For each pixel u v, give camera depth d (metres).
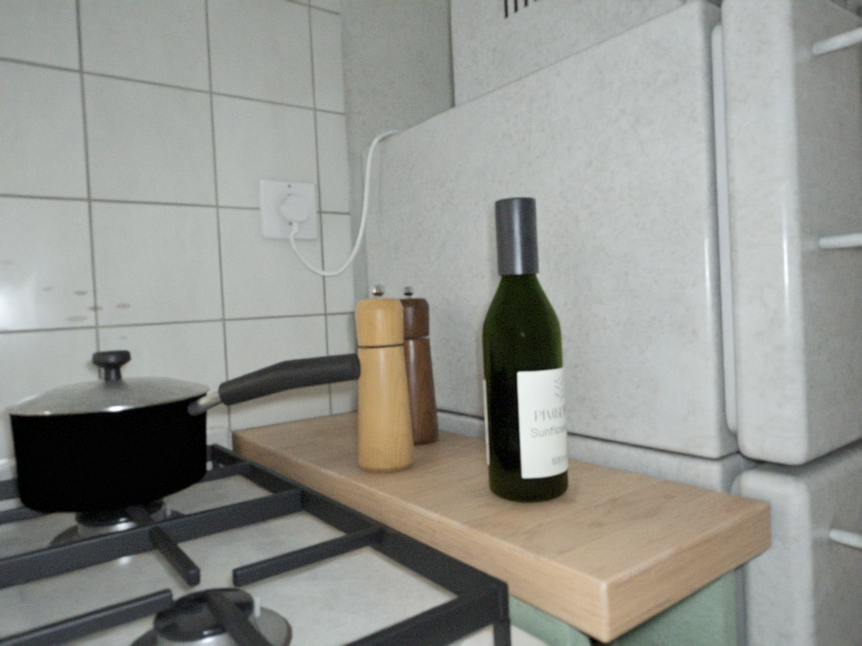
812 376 0.461
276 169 0.867
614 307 0.573
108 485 0.508
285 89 0.876
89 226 0.727
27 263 0.690
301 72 0.891
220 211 0.819
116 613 0.341
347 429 0.805
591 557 0.376
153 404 0.523
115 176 0.745
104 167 0.738
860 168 0.521
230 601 0.343
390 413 0.589
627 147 0.553
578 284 0.606
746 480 0.485
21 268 0.687
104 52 0.739
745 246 0.474
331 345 0.915
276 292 0.865
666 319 0.531
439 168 0.772
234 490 0.700
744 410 0.482
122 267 0.748
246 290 0.839
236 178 0.833
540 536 0.413
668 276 0.528
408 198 0.829
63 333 0.710
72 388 0.544
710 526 0.416
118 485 0.511
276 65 0.869
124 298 0.749
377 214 0.893
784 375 0.457
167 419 0.536
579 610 0.356
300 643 0.373
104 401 0.513
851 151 0.510
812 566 0.458
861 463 0.517
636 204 0.549
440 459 0.628
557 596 0.369
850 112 0.510
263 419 0.851
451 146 0.751
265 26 0.860
